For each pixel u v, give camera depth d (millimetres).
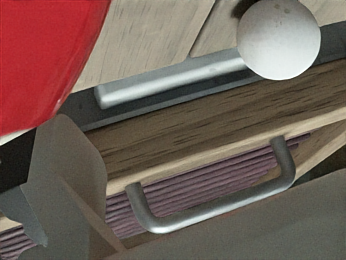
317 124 499
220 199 458
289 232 70
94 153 133
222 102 466
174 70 453
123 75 369
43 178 112
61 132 122
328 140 626
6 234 545
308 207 72
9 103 213
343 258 65
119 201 587
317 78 493
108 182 429
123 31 313
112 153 434
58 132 121
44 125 123
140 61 359
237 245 72
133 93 444
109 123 444
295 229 70
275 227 72
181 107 456
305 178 1052
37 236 125
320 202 71
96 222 108
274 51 323
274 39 321
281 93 481
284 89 483
